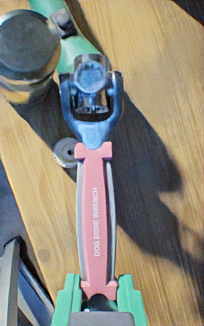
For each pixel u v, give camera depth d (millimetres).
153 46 328
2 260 907
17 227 1117
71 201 306
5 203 1102
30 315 922
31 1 264
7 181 1102
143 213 329
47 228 300
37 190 296
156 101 330
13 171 289
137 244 328
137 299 196
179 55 337
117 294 205
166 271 339
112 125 219
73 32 263
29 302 921
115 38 315
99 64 203
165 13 331
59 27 259
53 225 301
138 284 330
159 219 335
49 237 301
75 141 296
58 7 261
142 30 324
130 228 325
